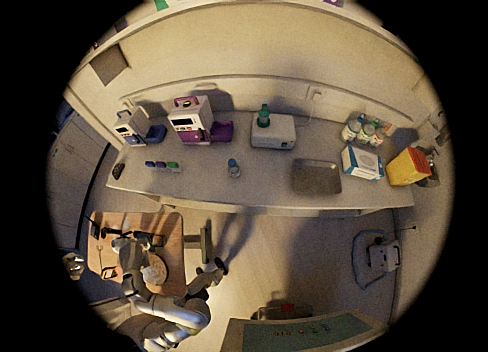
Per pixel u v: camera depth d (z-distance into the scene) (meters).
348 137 0.616
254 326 0.531
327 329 0.416
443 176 0.557
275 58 0.454
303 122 0.713
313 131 0.686
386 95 0.452
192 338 0.794
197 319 0.195
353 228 1.278
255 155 0.623
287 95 0.582
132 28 0.155
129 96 0.550
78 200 1.200
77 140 1.117
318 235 1.277
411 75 0.279
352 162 0.526
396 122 0.534
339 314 0.540
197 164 0.609
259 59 0.466
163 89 0.550
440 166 0.595
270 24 0.317
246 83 0.543
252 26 0.330
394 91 0.408
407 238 0.958
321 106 0.654
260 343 0.379
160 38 0.332
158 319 0.253
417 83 0.286
